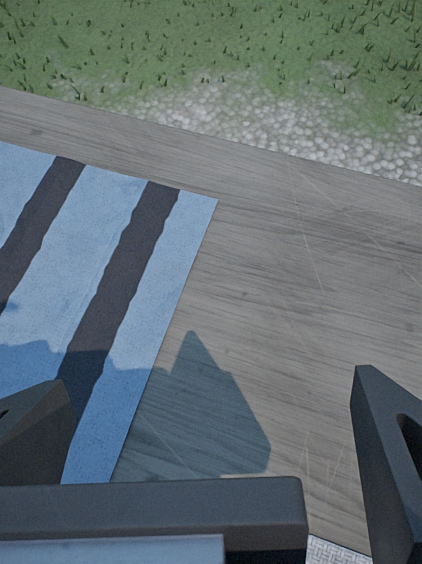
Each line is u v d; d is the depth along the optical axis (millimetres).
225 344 251
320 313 257
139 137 312
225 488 69
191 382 243
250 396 239
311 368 244
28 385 243
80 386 243
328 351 248
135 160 304
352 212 283
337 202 286
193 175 298
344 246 273
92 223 283
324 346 249
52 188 292
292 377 243
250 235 278
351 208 284
